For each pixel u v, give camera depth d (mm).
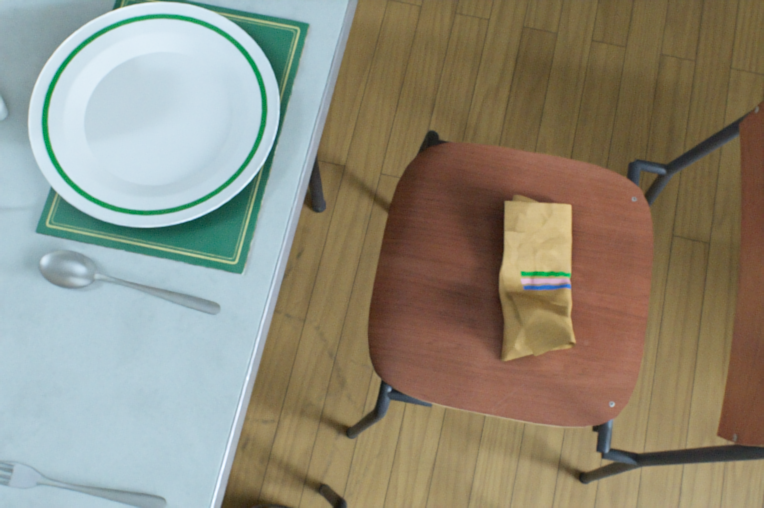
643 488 1480
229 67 866
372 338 1110
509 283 1108
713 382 1536
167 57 878
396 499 1471
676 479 1485
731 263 1603
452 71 1717
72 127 847
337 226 1617
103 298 813
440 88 1705
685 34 1747
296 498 1470
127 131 853
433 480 1481
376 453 1493
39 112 842
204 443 774
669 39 1743
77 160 833
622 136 1678
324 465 1486
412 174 1175
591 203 1158
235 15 900
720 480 1486
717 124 1688
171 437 775
